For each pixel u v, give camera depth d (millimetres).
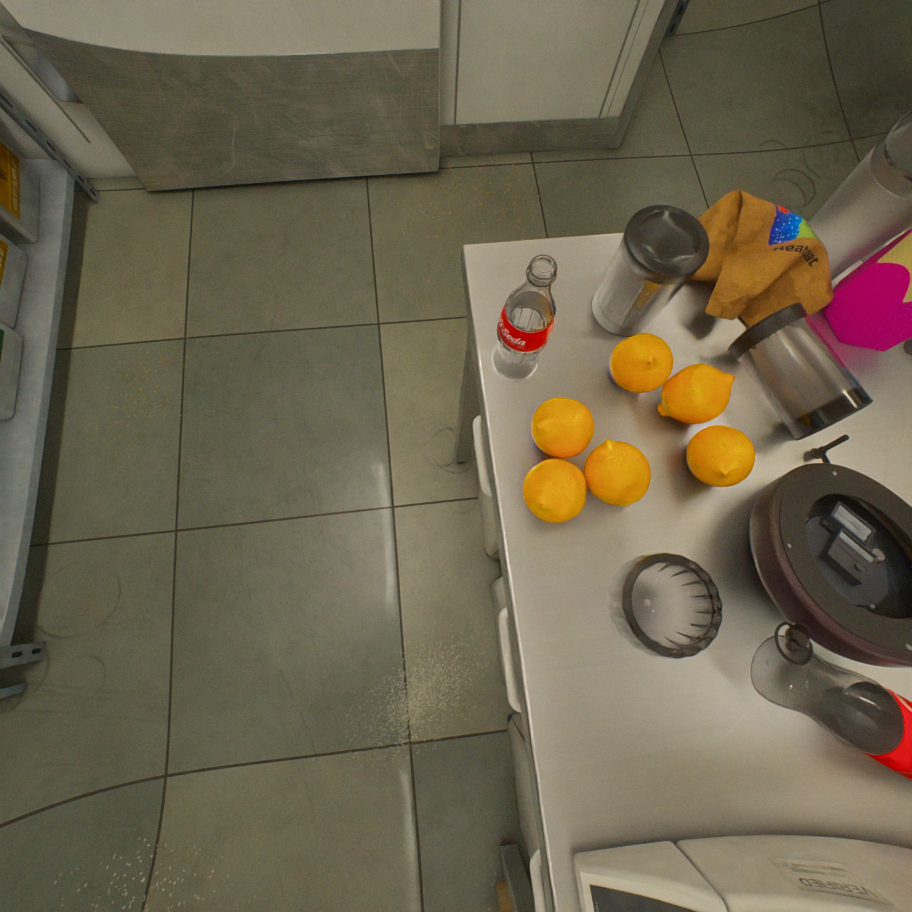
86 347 1482
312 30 1238
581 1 1323
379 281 1583
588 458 511
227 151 1525
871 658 434
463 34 1361
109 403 1435
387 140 1556
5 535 1206
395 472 1406
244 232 1616
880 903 386
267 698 1233
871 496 504
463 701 1247
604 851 428
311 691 1241
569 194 1706
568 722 473
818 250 566
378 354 1510
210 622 1278
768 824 457
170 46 1251
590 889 405
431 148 1601
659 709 479
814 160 1789
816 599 440
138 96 1348
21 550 1204
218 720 1215
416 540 1354
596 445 553
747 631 503
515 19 1341
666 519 532
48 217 1466
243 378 1472
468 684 1258
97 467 1381
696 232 490
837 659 498
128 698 1221
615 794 457
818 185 1758
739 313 568
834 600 443
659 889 386
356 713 1231
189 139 1472
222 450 1407
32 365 1333
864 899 386
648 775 463
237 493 1374
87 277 1550
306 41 1259
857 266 635
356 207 1660
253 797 1171
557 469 483
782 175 1767
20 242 1429
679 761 467
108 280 1550
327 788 1182
